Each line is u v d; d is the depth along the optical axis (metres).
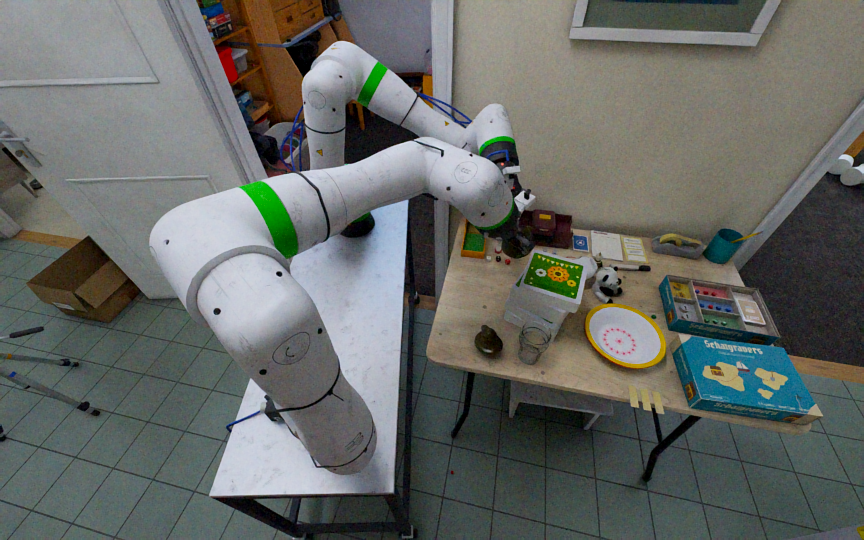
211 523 1.402
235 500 0.871
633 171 1.242
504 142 0.977
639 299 1.186
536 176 1.336
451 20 1.028
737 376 0.933
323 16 3.282
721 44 0.931
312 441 0.563
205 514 1.422
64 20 1.155
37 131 1.415
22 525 1.409
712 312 1.085
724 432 1.597
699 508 1.405
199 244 0.414
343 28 3.620
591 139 1.196
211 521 1.406
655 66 1.014
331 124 0.914
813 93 0.979
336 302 1.185
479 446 1.576
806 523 1.367
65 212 2.803
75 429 1.659
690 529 1.360
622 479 1.479
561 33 1.007
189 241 0.420
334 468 0.646
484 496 1.447
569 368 1.022
